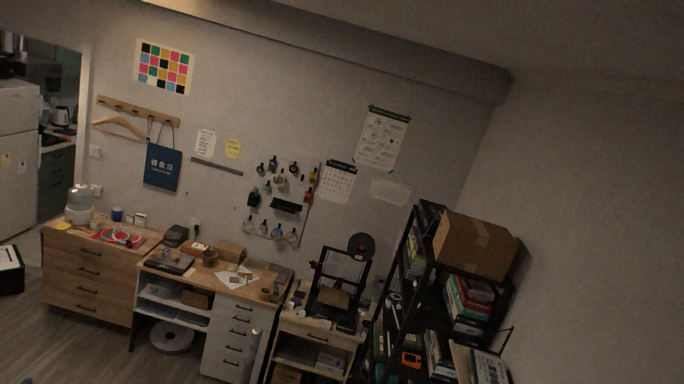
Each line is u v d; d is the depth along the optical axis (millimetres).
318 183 3188
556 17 828
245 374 2547
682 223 1063
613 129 1468
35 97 3869
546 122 2014
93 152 3292
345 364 3239
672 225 1093
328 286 3458
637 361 1077
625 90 1443
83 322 3373
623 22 719
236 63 2973
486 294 1907
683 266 1024
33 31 3042
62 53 4417
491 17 1032
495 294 2016
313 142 3093
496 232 1854
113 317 3256
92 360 3060
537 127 2099
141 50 3014
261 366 3114
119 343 3273
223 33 2918
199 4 2743
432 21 1425
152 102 3127
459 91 2741
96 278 3158
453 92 2880
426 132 2983
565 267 1511
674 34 701
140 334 3417
